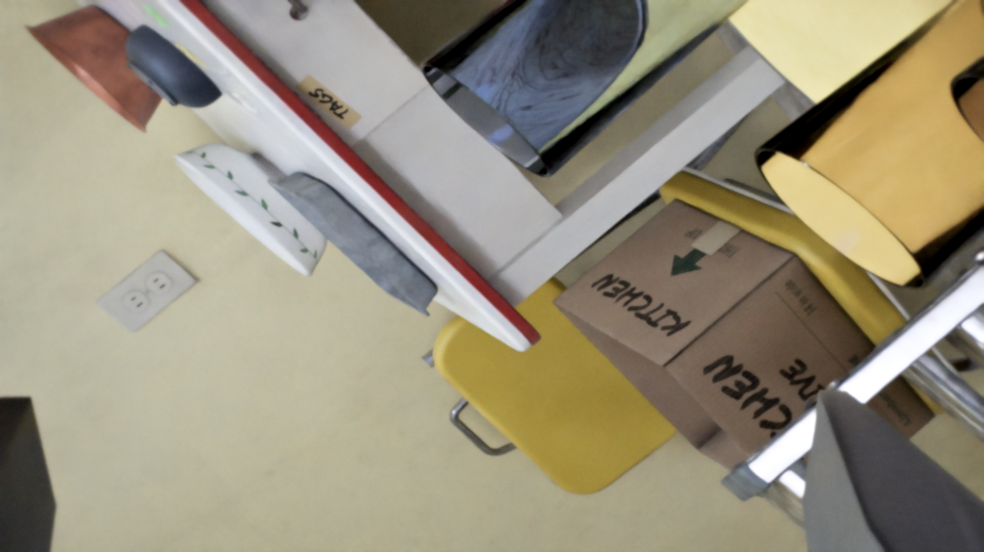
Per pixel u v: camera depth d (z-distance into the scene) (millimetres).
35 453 119
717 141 3015
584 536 3321
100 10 2606
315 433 3098
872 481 109
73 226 2876
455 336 2974
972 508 106
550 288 2986
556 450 3113
